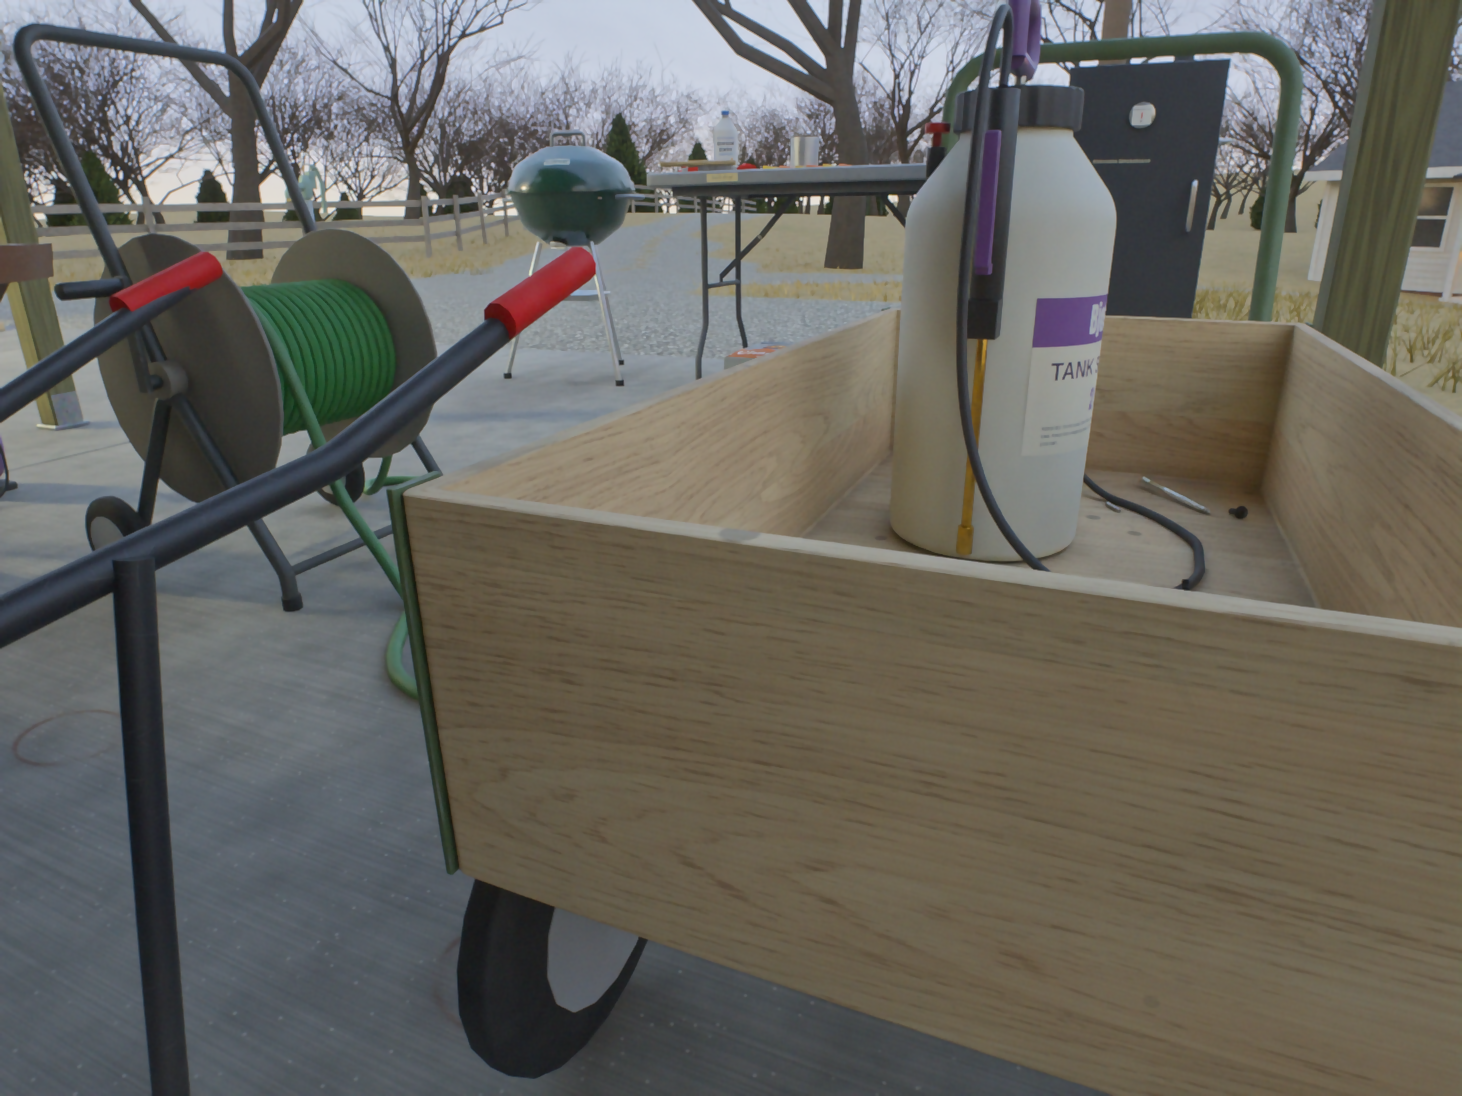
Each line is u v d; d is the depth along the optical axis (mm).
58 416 2686
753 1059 626
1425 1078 262
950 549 774
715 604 313
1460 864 238
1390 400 570
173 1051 538
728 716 327
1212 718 254
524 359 3933
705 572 310
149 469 1411
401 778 954
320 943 731
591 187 3039
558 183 3016
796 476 803
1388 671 230
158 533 506
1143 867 278
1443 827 237
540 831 393
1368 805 243
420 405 655
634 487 523
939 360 731
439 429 2600
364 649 1248
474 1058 628
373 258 1554
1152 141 2418
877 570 283
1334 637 233
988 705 282
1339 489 664
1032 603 265
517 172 3101
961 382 637
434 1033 648
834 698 305
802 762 320
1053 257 674
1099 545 808
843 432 930
